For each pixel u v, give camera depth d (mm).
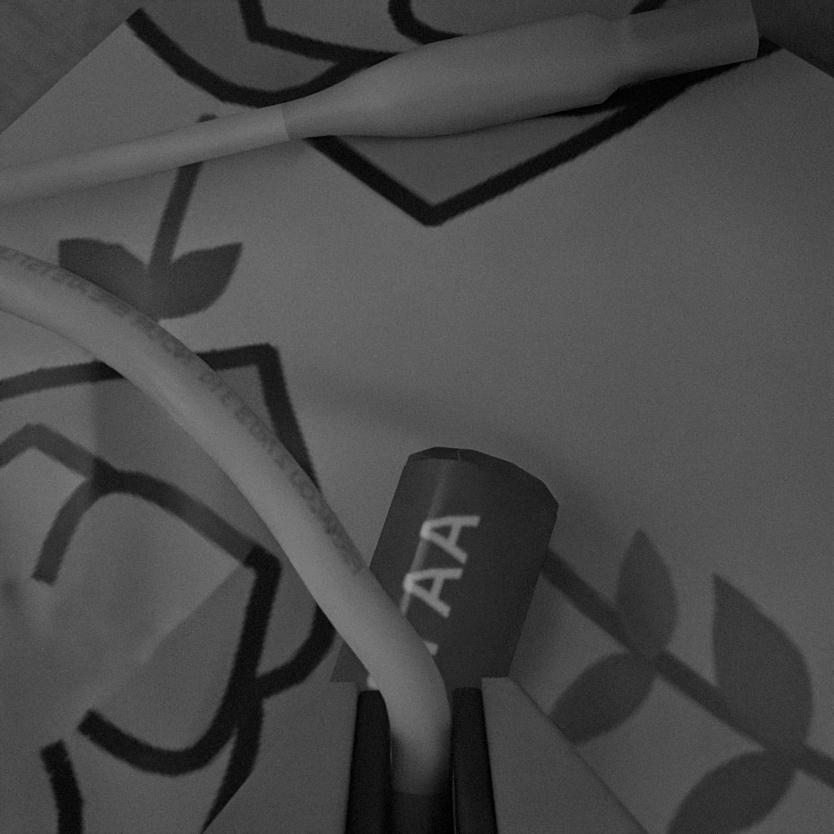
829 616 184
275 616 192
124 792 186
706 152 209
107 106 223
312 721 128
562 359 200
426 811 128
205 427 126
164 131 220
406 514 179
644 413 196
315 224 212
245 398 203
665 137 210
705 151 209
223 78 222
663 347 199
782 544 188
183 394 126
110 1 231
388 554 178
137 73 224
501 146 213
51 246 215
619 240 205
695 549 189
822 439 192
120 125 221
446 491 178
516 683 135
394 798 129
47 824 186
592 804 110
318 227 211
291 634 191
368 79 208
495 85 205
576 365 199
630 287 203
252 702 188
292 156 216
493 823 111
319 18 224
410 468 183
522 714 128
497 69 205
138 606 194
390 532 180
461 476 179
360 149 215
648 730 181
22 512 201
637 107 212
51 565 198
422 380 201
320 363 204
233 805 112
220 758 186
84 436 204
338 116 209
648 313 201
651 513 191
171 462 201
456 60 206
